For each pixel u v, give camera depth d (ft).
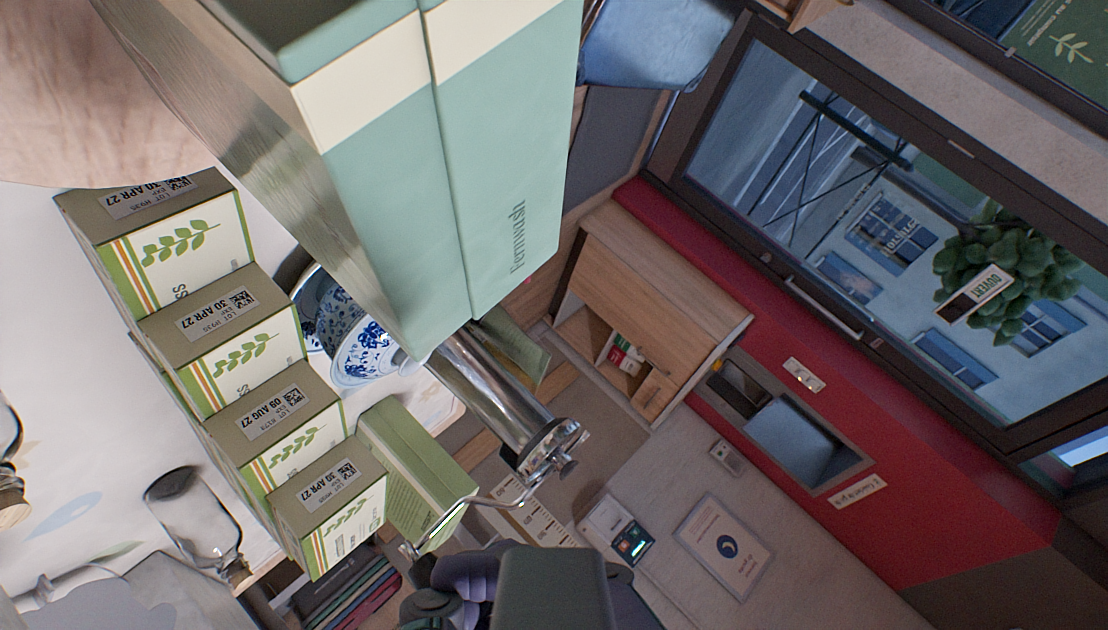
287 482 1.204
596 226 10.180
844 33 7.396
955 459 8.868
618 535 10.028
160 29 0.416
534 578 0.256
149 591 1.710
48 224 0.881
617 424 11.660
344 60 0.286
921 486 9.367
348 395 2.010
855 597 10.800
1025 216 7.136
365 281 0.494
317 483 1.216
